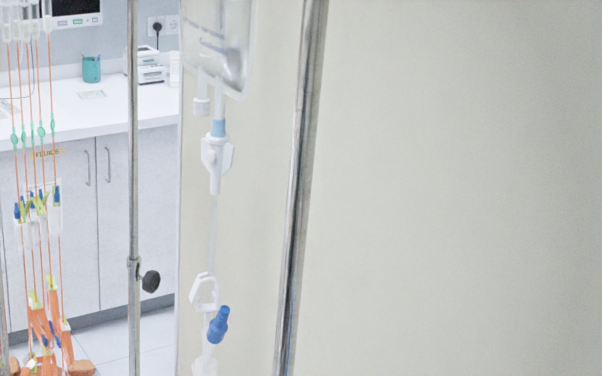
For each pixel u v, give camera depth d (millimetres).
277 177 1549
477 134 1088
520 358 1093
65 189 3143
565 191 981
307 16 603
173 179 3335
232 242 1757
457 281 1172
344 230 1391
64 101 3312
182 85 1826
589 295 978
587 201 957
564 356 1028
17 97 3343
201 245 1895
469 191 1119
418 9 1141
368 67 1258
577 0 920
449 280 1186
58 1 3336
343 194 1375
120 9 3573
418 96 1173
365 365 1409
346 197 1369
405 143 1216
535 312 1056
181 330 2091
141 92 3420
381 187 1283
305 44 611
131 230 1650
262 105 1549
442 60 1119
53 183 3111
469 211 1126
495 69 1041
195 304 667
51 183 3107
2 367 1970
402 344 1309
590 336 988
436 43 1123
